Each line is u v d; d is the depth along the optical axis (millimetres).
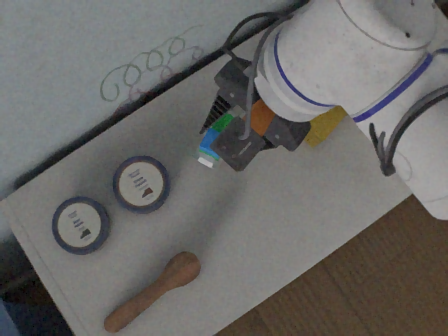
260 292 846
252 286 848
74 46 665
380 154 591
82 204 843
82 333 834
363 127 595
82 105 814
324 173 881
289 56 602
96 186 877
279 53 617
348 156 886
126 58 773
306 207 871
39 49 625
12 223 865
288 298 1453
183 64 906
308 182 878
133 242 861
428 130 557
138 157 857
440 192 576
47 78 690
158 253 857
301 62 591
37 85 689
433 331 1434
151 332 835
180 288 847
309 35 570
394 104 557
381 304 1449
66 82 728
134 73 828
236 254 857
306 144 890
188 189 876
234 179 879
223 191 876
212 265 854
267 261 855
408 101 554
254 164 884
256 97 708
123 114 934
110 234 863
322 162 884
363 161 885
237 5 835
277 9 937
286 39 606
